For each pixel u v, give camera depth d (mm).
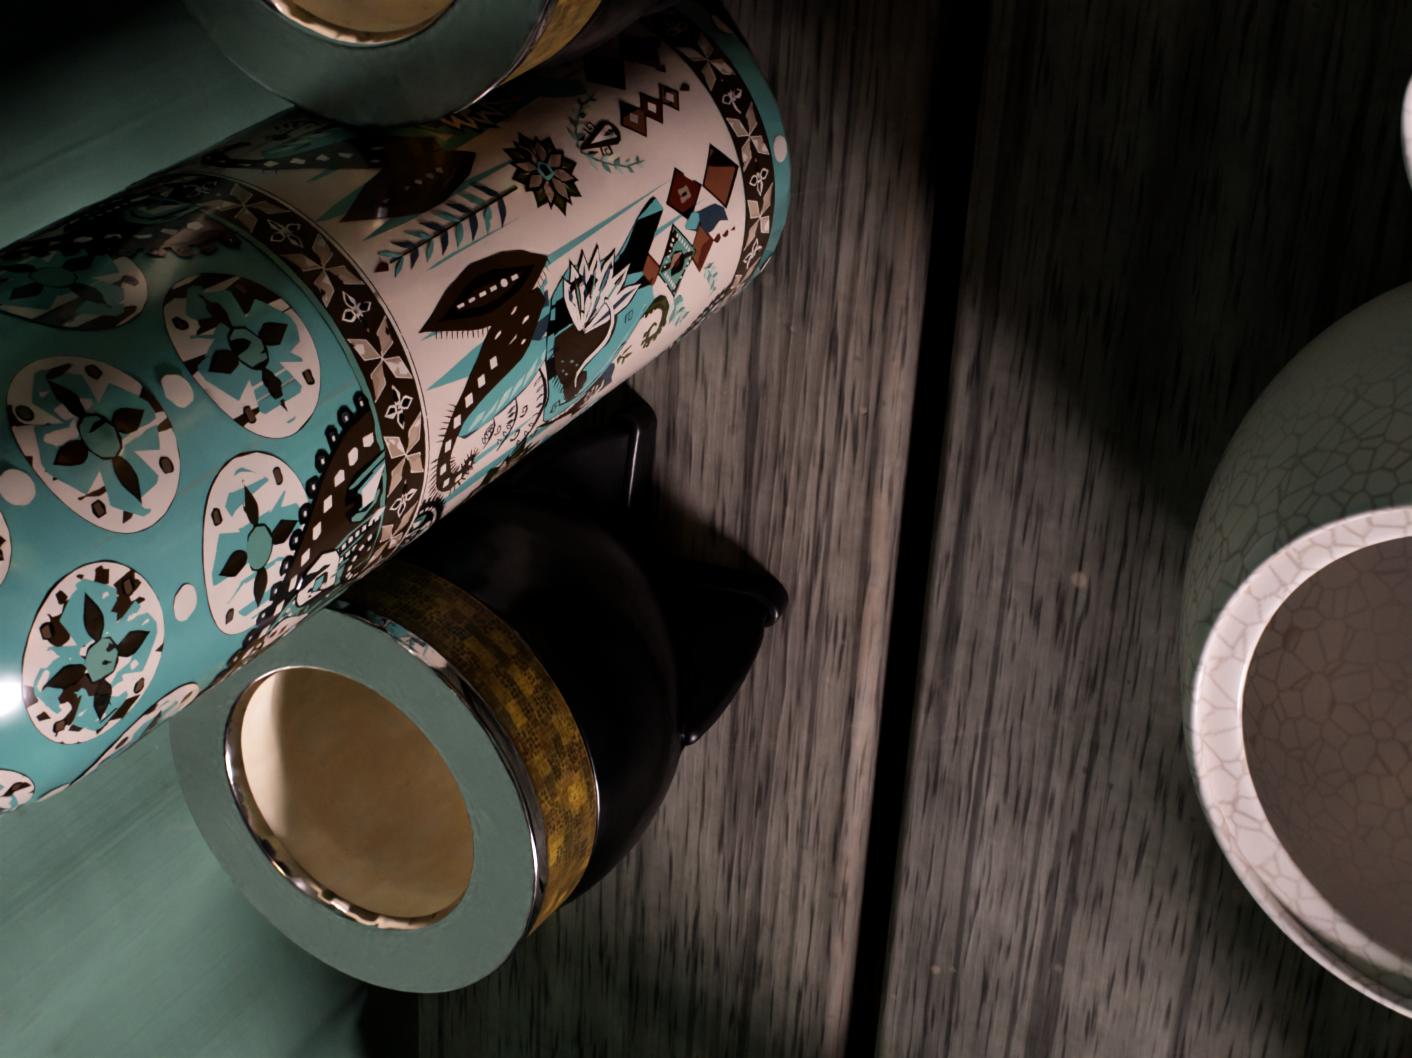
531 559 521
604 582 528
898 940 605
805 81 521
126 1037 636
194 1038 652
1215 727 443
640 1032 659
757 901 621
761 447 564
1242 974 562
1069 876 573
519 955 669
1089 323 513
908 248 527
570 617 517
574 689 513
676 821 623
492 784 498
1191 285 499
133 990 639
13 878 573
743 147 509
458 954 523
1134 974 576
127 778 601
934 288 540
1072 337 516
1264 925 553
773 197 521
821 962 619
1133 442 520
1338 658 502
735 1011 640
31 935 576
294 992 680
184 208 420
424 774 580
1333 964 447
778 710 593
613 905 645
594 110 481
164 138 538
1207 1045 574
